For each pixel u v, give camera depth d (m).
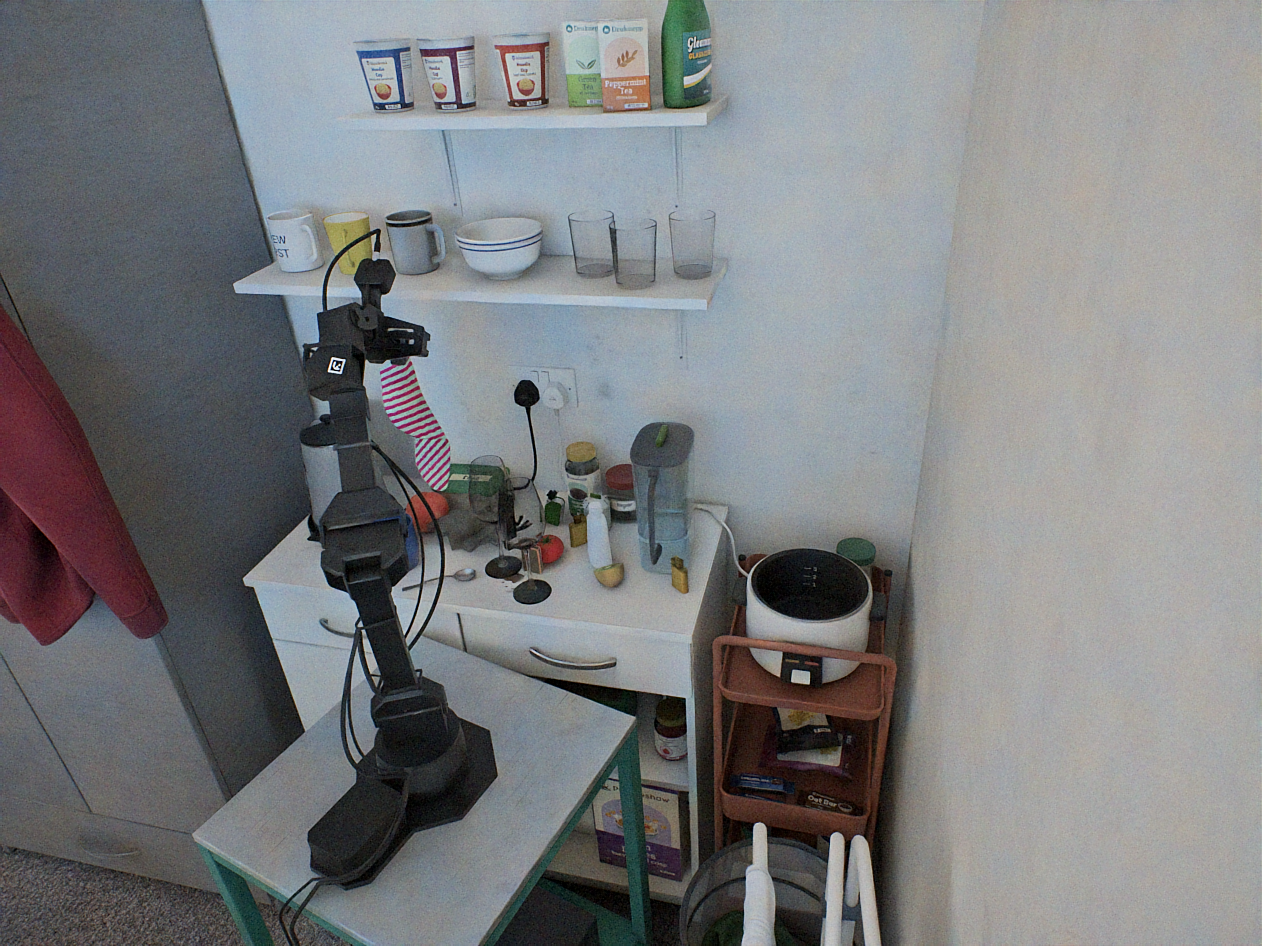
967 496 0.988
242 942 1.884
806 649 1.377
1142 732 0.391
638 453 1.443
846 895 0.962
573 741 1.317
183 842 1.835
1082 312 0.553
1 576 1.268
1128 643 0.418
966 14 1.233
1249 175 0.329
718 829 1.676
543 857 1.160
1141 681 0.397
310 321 1.784
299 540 1.711
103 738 1.698
